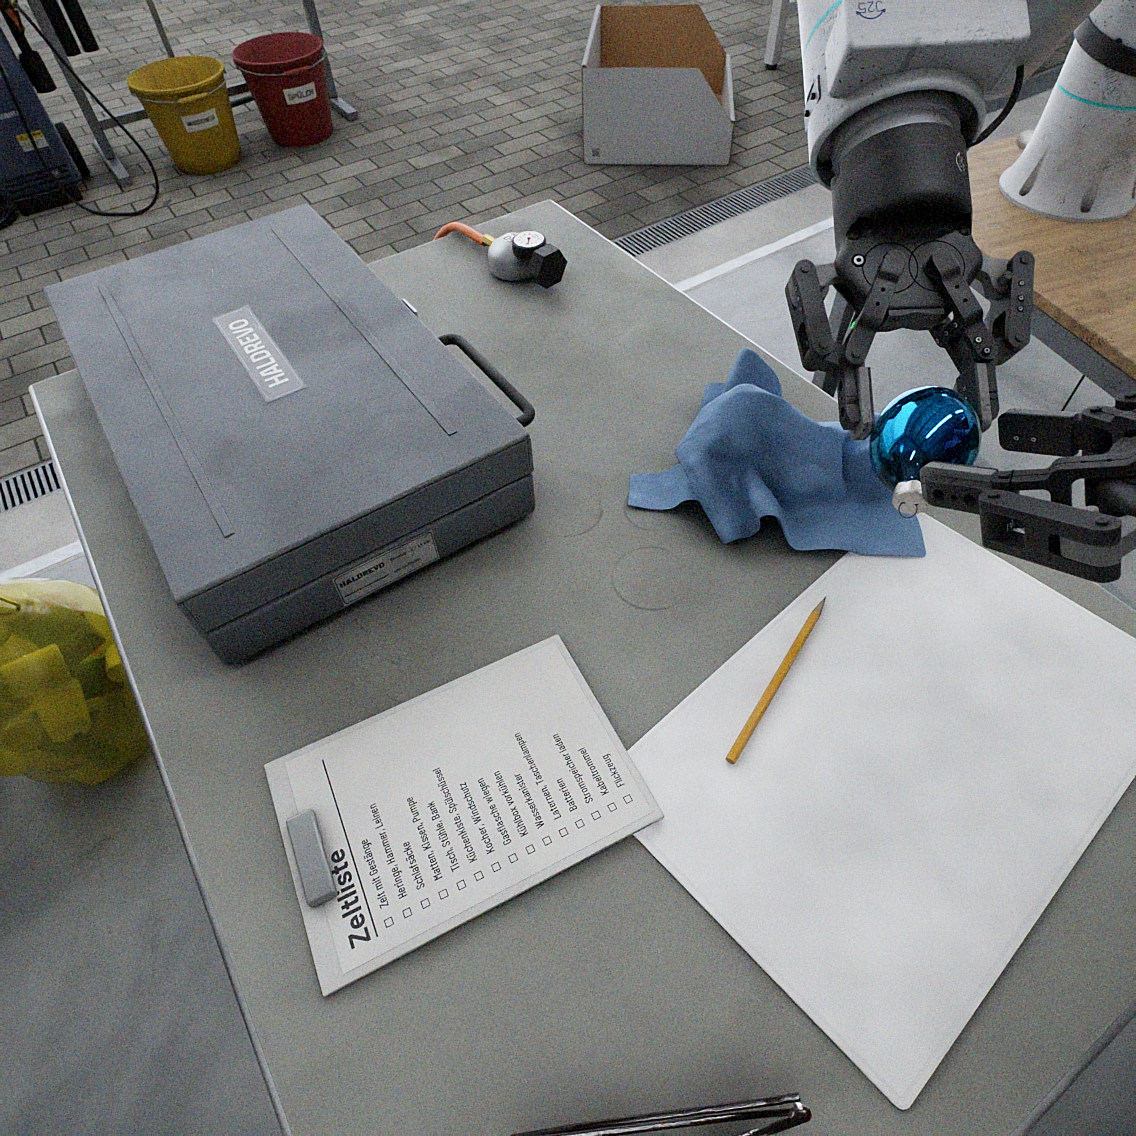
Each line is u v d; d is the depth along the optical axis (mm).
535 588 614
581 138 2746
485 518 621
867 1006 422
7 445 1814
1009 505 321
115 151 2828
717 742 523
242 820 504
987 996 425
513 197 2488
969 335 423
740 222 2333
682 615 593
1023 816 484
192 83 2670
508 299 875
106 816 1233
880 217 426
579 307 859
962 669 551
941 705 534
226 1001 1060
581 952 447
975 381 421
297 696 561
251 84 2632
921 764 508
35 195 2511
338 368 644
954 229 434
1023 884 459
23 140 2402
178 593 500
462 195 2510
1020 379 1824
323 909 463
